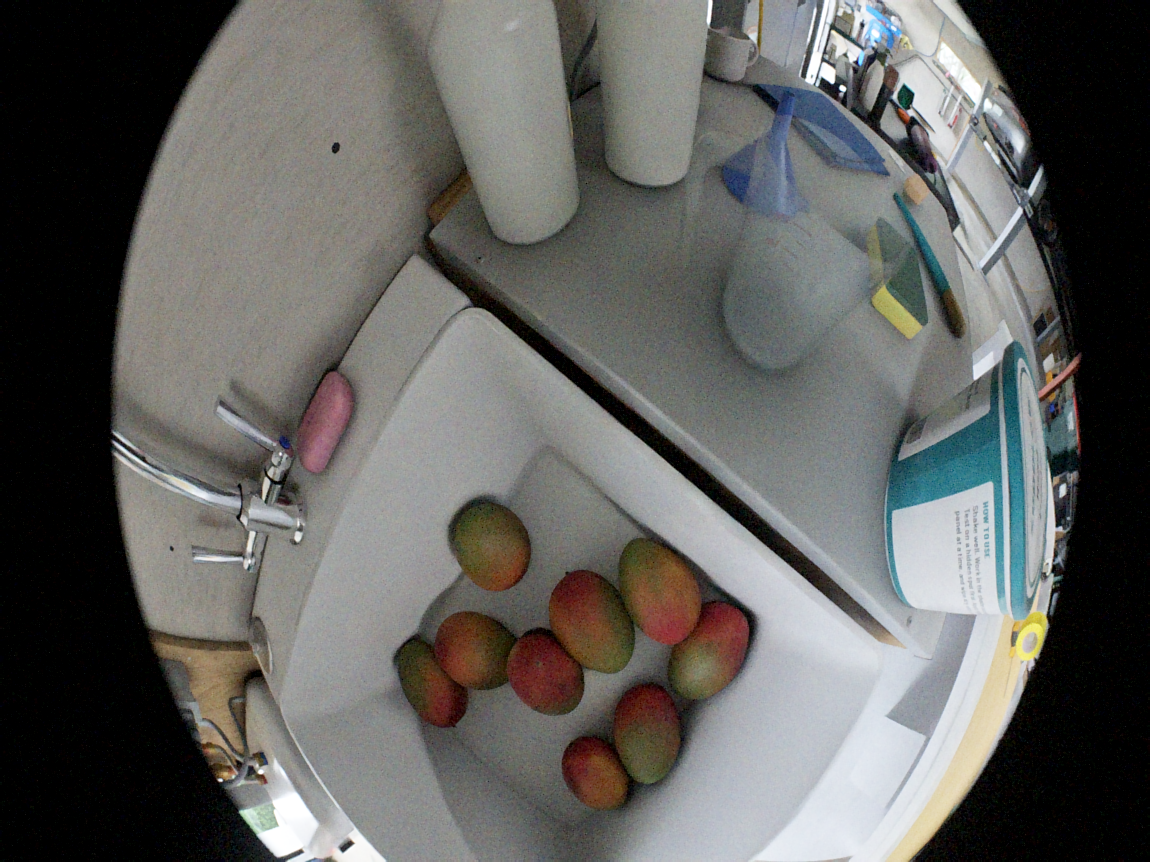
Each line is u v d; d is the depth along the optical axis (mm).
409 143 210
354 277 233
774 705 234
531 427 456
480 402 334
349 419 223
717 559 274
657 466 202
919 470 122
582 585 392
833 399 183
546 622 450
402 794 198
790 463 174
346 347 259
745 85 317
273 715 132
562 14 235
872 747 410
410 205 252
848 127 279
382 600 303
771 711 231
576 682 338
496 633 392
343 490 213
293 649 166
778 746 184
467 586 472
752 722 244
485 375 319
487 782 328
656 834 201
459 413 309
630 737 312
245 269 115
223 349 114
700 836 157
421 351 242
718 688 322
